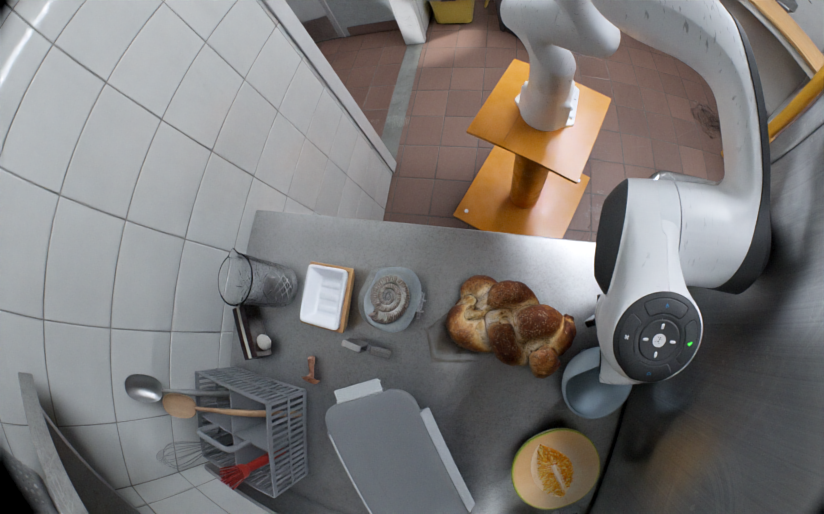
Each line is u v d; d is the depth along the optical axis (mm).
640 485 259
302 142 857
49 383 141
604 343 195
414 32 1759
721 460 136
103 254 303
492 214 1460
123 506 141
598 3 167
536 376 430
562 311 486
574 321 477
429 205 1553
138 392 339
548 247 518
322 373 546
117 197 326
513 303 453
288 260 621
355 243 596
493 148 1541
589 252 499
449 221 1511
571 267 501
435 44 1836
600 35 409
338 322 515
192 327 513
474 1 1866
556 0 372
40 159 152
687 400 245
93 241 281
